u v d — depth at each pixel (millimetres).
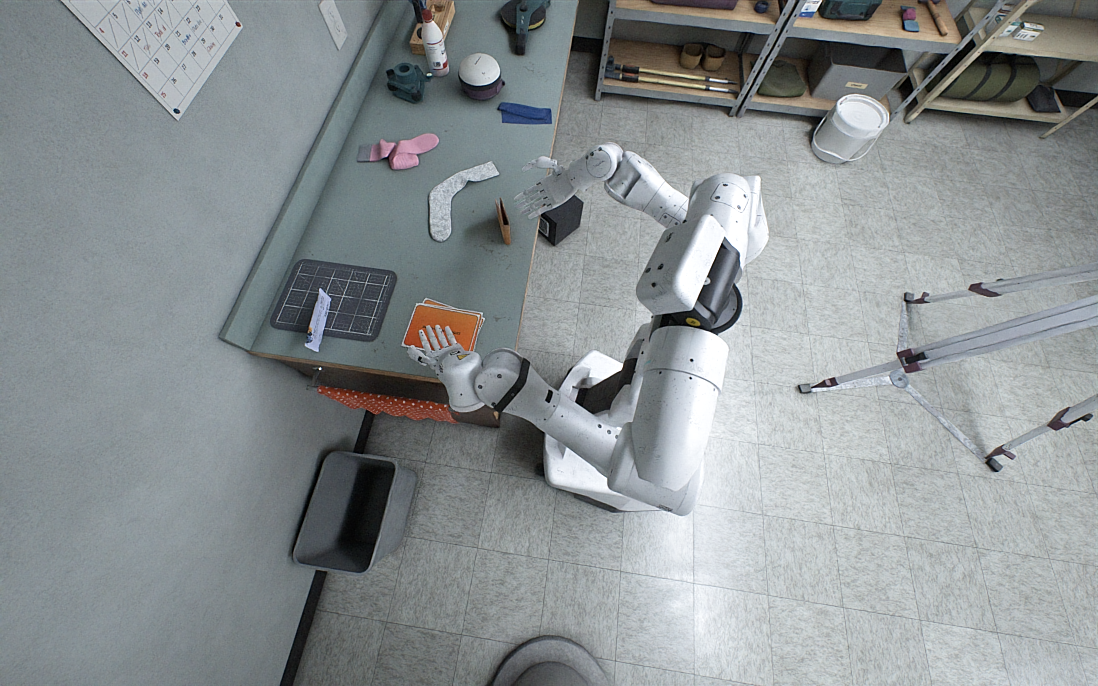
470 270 1107
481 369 716
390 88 1345
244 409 1039
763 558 1638
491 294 1079
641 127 2573
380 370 994
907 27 2099
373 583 1581
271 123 996
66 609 693
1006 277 2182
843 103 2343
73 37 597
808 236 2264
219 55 829
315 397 1350
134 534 795
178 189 786
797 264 2191
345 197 1197
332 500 1460
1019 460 1807
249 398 1051
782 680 1485
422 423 1825
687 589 1592
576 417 713
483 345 1022
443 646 1507
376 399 1115
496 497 1710
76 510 688
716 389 482
